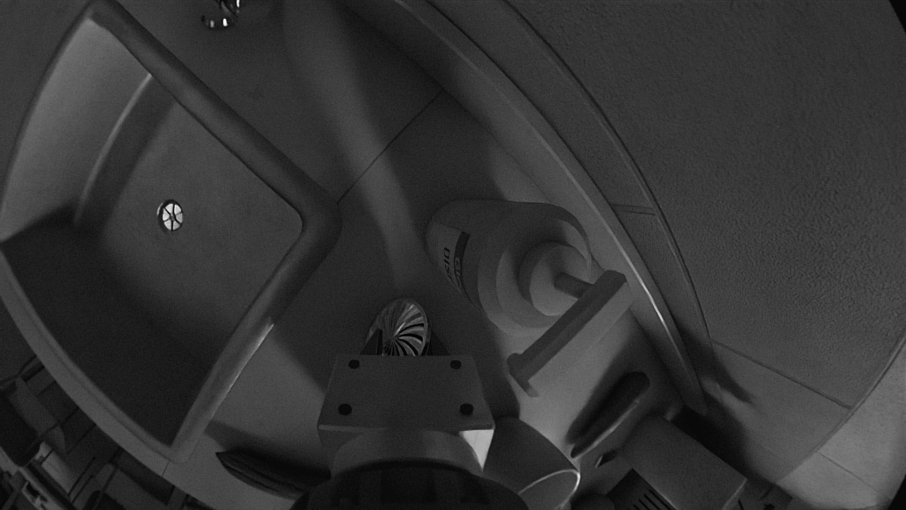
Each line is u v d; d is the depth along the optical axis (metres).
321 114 0.213
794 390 0.132
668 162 0.139
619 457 0.420
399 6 0.160
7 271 0.113
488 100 0.201
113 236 0.315
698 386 0.348
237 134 0.197
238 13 0.130
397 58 0.218
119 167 0.299
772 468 0.260
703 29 0.063
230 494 0.251
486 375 0.295
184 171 0.339
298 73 0.201
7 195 0.103
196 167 0.343
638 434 0.392
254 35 0.183
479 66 0.177
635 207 0.202
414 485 0.073
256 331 0.229
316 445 0.265
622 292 0.096
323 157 0.220
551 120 0.198
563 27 0.118
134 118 0.292
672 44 0.081
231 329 0.397
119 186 0.305
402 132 0.232
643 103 0.122
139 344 0.295
